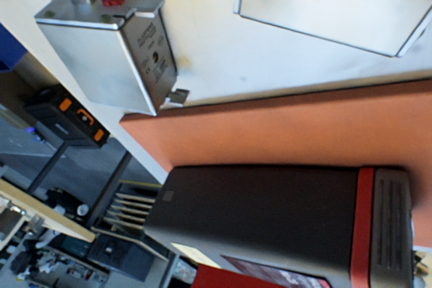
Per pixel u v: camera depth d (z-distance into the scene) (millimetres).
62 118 1586
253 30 120
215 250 167
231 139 175
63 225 1372
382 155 139
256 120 152
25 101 1743
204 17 123
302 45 117
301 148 158
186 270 3701
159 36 131
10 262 4960
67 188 4667
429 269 569
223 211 174
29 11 160
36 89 1783
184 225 184
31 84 1753
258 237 151
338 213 140
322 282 134
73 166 3545
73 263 5967
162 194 218
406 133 123
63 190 4904
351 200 141
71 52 125
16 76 1703
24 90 1738
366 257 121
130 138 244
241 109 152
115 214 3174
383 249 120
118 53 115
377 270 116
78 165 3438
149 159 266
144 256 2872
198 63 146
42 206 1287
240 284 410
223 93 157
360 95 120
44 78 1637
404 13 68
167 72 144
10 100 1675
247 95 152
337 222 138
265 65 132
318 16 76
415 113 114
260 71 136
